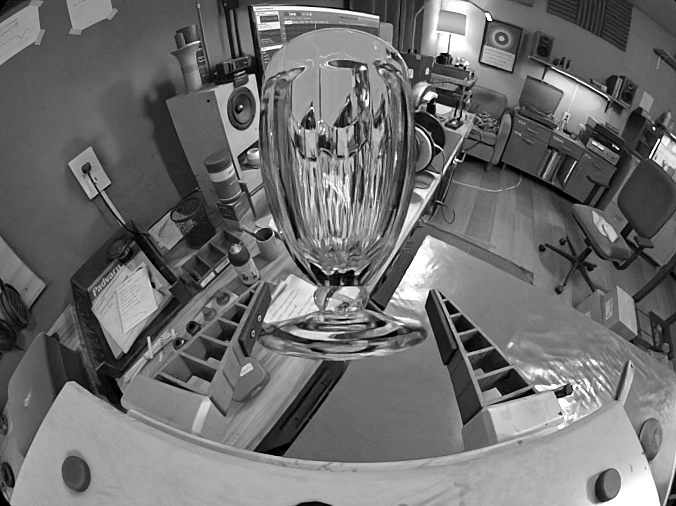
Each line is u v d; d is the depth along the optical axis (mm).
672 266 450
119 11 203
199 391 50
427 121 577
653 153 830
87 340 285
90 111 296
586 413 196
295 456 220
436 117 599
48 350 205
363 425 247
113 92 324
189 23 373
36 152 209
